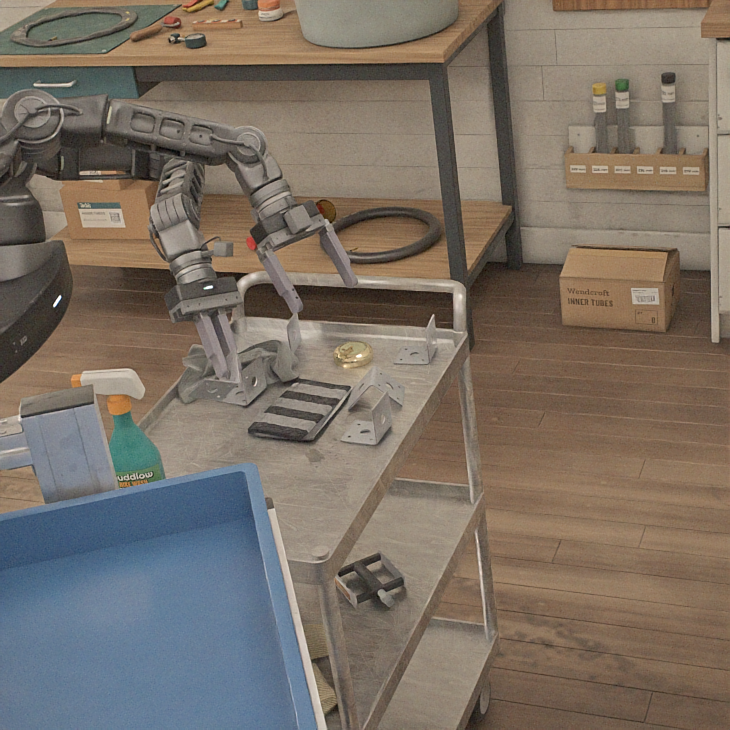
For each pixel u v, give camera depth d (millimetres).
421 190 4538
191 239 2278
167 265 4326
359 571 2415
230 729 1333
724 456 3452
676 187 4146
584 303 4068
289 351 2399
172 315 2271
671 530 3223
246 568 1549
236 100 4612
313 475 2140
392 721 2583
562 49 4147
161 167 2536
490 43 4148
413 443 2202
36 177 5050
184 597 1518
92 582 1562
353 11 3656
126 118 2259
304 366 2441
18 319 2302
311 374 2414
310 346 2502
